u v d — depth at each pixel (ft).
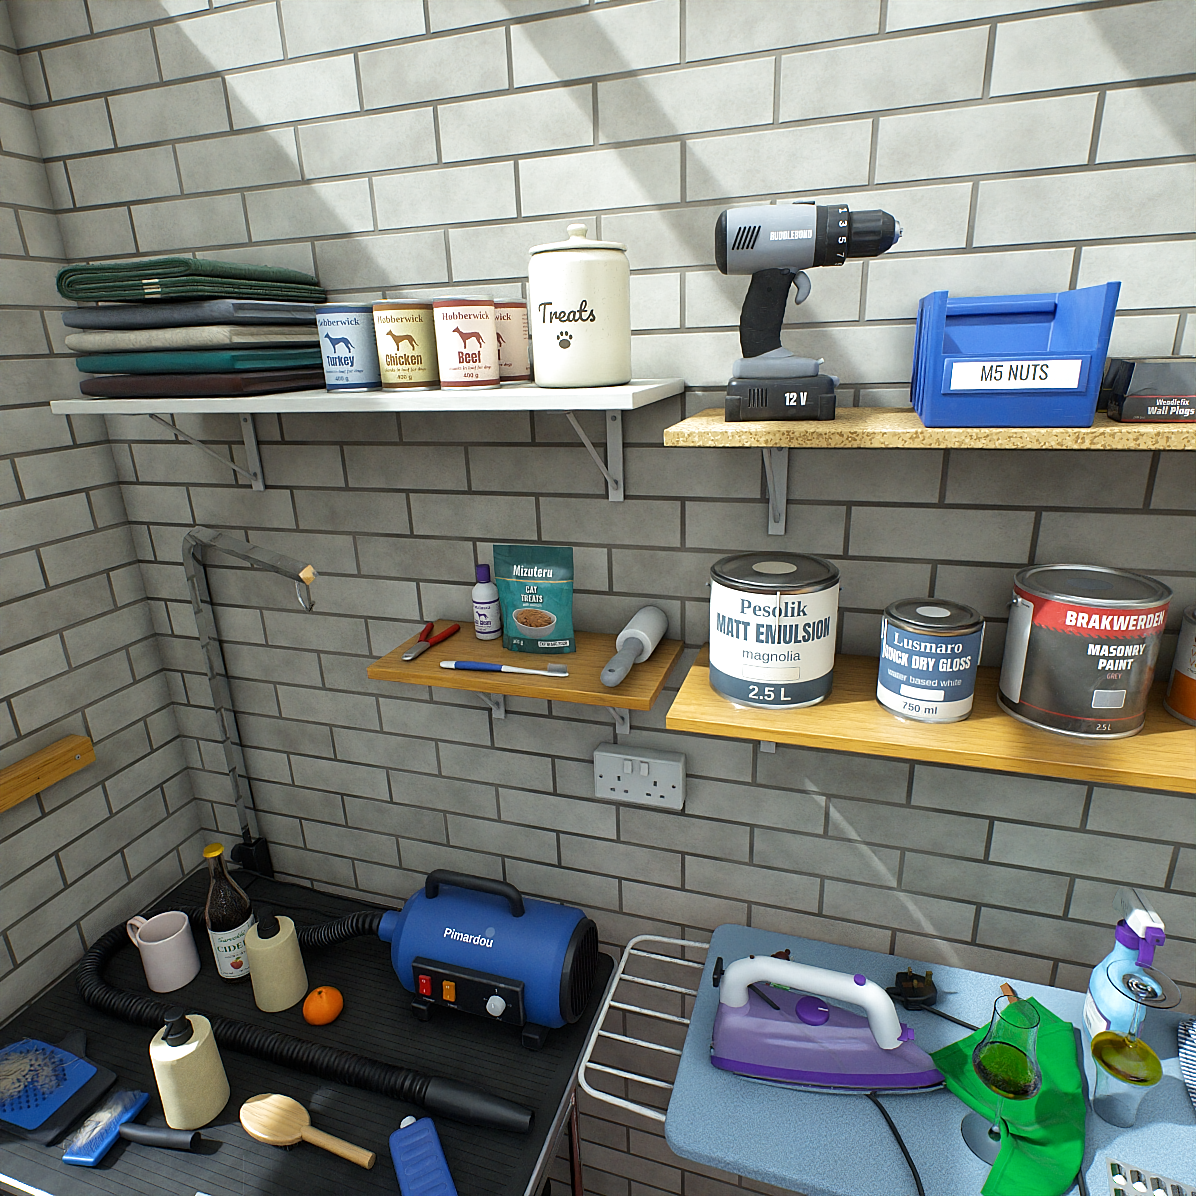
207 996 4.204
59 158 4.061
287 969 4.052
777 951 3.865
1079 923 3.638
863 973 3.713
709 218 3.174
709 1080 3.209
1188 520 2.982
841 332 3.154
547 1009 3.617
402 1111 3.531
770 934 3.976
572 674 3.460
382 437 3.985
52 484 4.265
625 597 3.840
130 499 4.669
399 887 5.009
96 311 3.313
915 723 2.917
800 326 3.195
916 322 3.058
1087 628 2.650
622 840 4.324
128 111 3.848
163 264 3.076
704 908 4.296
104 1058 3.855
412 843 4.845
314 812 5.035
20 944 4.272
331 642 4.531
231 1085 3.690
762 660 3.008
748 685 3.067
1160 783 2.542
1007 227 2.867
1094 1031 3.258
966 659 2.838
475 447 3.837
